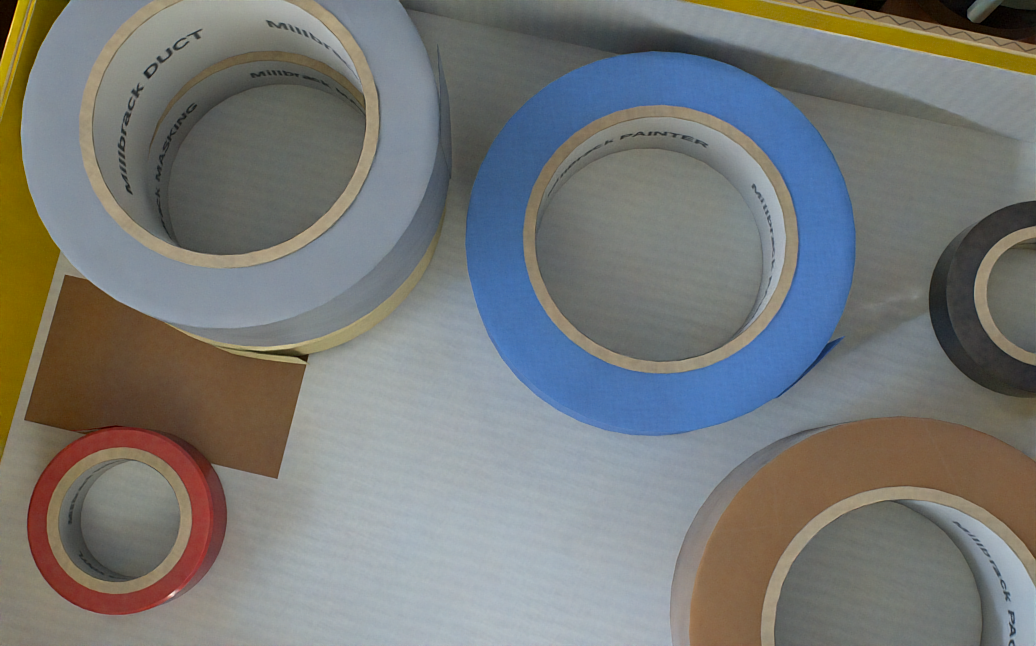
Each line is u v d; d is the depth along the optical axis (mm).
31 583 380
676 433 374
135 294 320
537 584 378
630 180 395
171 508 383
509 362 362
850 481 334
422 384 387
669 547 379
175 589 361
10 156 344
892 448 335
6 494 384
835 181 358
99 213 322
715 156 382
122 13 329
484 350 388
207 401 387
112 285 320
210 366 388
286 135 398
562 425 384
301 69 381
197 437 385
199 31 351
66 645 378
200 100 388
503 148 360
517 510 381
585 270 391
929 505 348
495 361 387
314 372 388
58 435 386
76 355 389
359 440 385
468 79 400
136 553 381
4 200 347
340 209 321
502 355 370
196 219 395
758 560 332
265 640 377
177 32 345
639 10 361
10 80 336
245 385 387
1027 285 388
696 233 392
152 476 384
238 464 384
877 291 389
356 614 378
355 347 389
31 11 338
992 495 333
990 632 367
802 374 355
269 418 386
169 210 395
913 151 395
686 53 386
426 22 402
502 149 360
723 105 361
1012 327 387
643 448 383
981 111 378
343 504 382
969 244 372
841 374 385
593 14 372
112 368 388
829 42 352
